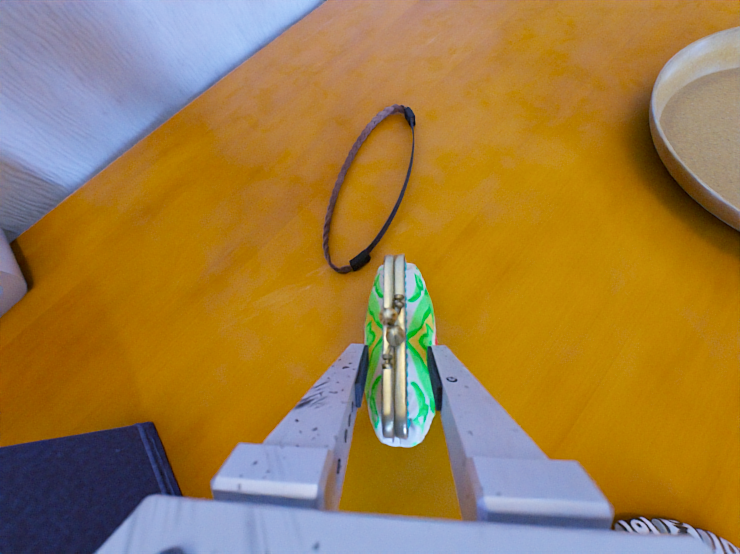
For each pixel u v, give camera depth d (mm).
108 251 270
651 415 152
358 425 174
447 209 226
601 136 230
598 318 176
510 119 253
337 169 263
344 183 255
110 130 336
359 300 207
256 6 371
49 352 234
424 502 153
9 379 230
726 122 209
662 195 201
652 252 186
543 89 262
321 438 70
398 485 158
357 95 302
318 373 191
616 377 162
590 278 186
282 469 57
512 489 52
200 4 328
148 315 233
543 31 295
